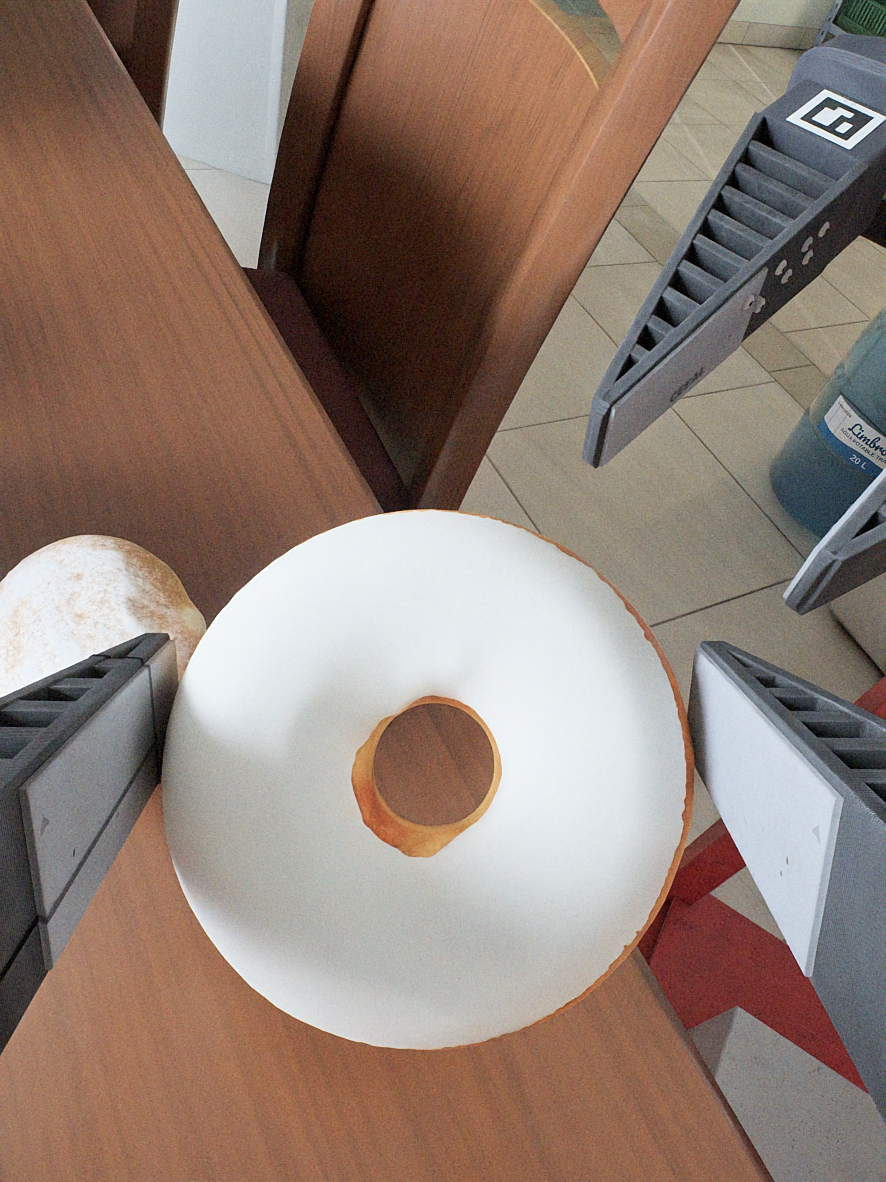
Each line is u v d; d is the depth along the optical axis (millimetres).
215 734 126
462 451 583
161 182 369
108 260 326
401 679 134
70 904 106
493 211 600
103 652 136
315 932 121
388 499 662
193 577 244
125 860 191
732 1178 180
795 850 106
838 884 96
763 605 1385
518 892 125
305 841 125
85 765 110
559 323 1771
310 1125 168
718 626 1332
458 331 634
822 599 169
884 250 2409
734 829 127
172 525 254
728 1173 180
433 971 122
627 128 434
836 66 220
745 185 205
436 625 132
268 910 121
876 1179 651
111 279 319
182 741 127
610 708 131
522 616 133
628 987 200
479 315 600
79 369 285
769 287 202
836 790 97
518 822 130
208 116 1759
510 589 133
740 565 1433
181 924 186
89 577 184
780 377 1842
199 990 179
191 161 1833
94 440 267
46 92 394
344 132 724
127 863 191
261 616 131
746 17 3275
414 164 680
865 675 1340
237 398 295
